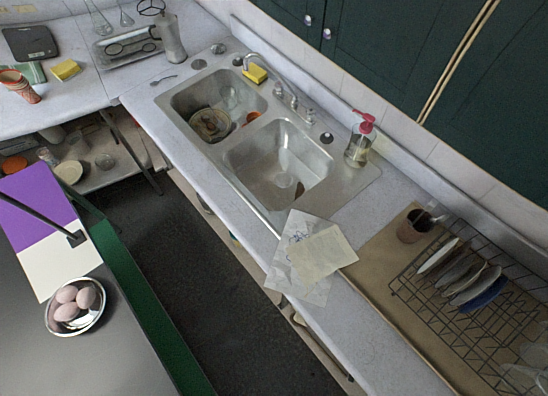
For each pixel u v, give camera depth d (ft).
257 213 3.789
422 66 1.811
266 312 6.120
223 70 4.977
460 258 2.869
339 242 3.609
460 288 2.836
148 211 7.179
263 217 3.763
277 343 5.869
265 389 5.543
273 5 2.508
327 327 3.210
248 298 6.248
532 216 3.065
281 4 2.435
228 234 5.726
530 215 3.073
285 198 4.519
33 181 4.584
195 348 5.868
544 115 1.515
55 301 3.709
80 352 3.549
